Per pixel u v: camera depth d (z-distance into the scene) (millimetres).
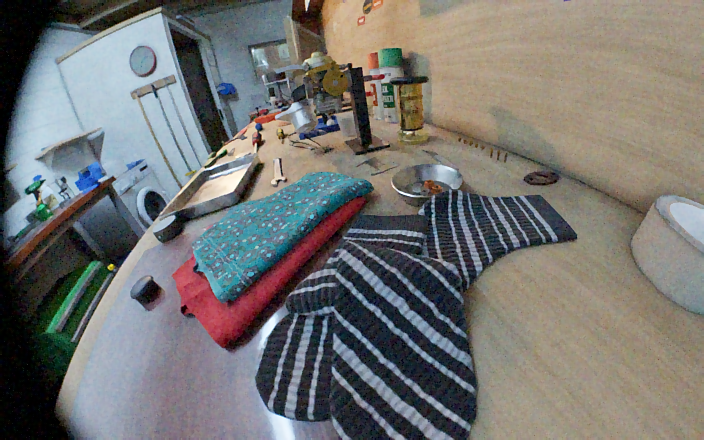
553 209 202
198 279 141
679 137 133
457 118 443
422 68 482
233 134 2446
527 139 312
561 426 68
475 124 403
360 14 668
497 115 347
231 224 195
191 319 119
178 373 85
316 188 242
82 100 717
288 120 382
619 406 66
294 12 1116
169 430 56
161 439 50
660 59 122
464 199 212
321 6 1123
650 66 133
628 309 108
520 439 67
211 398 78
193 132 1459
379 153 378
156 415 60
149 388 71
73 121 696
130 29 753
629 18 128
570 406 74
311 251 169
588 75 195
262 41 2230
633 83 155
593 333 102
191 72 1936
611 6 136
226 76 2220
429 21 391
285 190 247
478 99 371
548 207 206
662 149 152
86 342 76
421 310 114
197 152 1554
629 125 176
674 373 66
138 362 82
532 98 276
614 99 180
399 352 102
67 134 648
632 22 127
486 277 149
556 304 124
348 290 114
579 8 165
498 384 91
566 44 200
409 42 484
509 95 309
